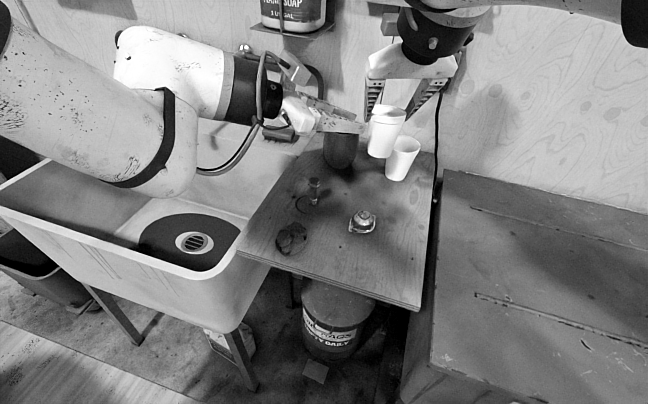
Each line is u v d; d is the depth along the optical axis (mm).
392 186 761
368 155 852
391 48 472
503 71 700
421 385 560
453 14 361
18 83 226
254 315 1429
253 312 1439
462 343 483
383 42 738
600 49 623
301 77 467
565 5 157
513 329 506
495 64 696
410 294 547
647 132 691
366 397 1217
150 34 391
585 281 585
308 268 572
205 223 1101
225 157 984
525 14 624
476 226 672
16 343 429
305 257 590
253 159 954
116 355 1268
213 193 1107
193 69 408
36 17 1007
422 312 647
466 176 802
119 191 1027
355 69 800
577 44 629
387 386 1110
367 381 1259
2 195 726
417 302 536
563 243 652
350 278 563
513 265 601
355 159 834
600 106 687
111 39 972
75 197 891
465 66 717
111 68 1049
